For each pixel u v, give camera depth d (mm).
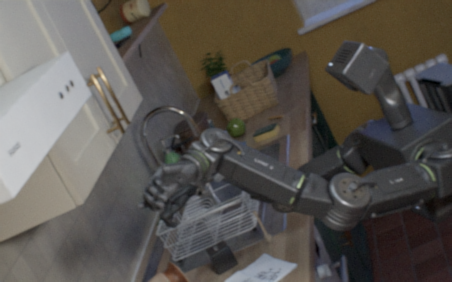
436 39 4630
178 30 4738
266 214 2907
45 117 1608
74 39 2402
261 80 4351
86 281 2585
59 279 2429
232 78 4358
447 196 2165
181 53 4776
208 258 2785
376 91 2203
